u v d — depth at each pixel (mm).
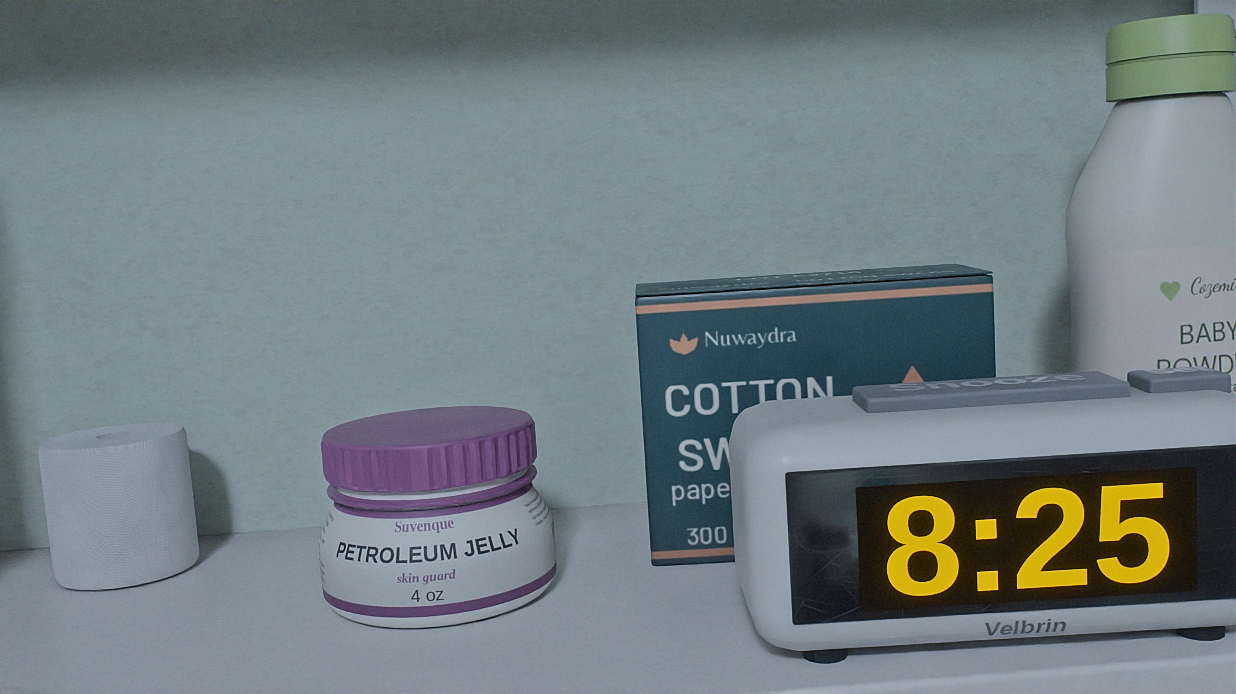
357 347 492
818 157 492
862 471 308
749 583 323
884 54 488
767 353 406
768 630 318
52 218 480
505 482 380
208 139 479
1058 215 499
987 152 495
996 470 308
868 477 308
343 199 484
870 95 490
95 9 472
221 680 340
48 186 478
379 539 367
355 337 491
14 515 493
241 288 487
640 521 475
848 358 405
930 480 308
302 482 497
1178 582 311
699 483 412
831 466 309
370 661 346
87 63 474
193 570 448
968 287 402
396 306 490
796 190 493
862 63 488
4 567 469
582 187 488
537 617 374
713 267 495
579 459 501
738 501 335
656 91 485
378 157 483
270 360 491
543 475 501
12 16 470
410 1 477
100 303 485
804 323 404
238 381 491
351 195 484
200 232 483
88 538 425
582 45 482
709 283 430
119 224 481
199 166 480
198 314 487
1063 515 309
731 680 316
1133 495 308
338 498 377
